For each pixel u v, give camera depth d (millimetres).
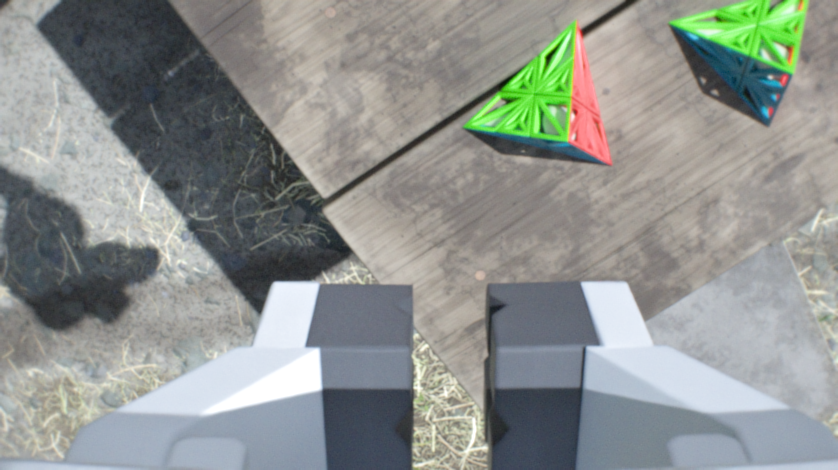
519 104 585
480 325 667
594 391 89
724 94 605
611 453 88
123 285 1559
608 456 89
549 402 92
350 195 634
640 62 599
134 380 1625
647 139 617
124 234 1525
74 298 1569
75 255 1540
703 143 617
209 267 1544
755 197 630
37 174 1489
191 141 1468
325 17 591
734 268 1524
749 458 69
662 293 657
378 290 101
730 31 563
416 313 664
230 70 604
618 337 91
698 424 77
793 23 552
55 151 1475
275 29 594
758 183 627
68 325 1588
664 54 596
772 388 1606
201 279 1552
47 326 1590
